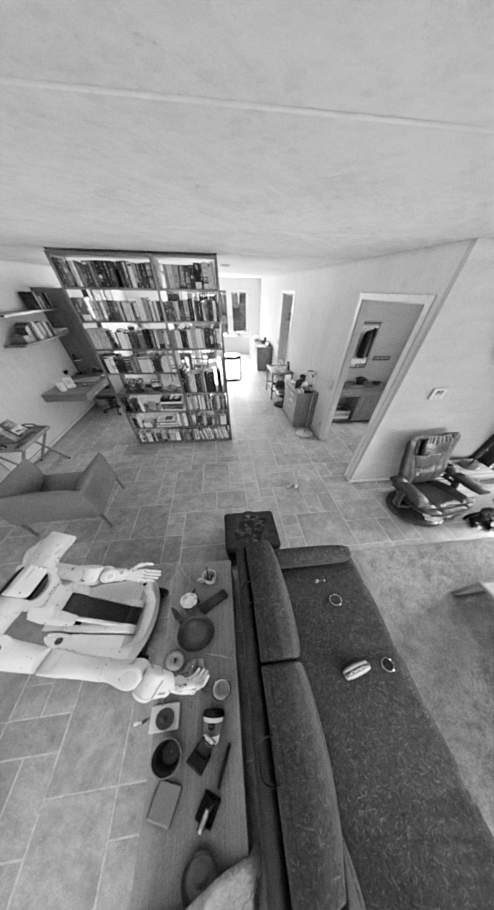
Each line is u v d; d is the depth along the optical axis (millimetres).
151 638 1709
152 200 873
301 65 334
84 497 2052
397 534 2474
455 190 734
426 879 849
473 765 1266
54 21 284
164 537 2397
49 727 1358
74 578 1160
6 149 559
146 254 2126
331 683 1267
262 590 1226
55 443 3777
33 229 1380
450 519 2638
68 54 325
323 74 347
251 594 1298
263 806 765
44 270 3934
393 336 3735
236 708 1052
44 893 988
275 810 759
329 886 617
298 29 288
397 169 614
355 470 2955
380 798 984
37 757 1271
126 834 1097
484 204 846
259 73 348
